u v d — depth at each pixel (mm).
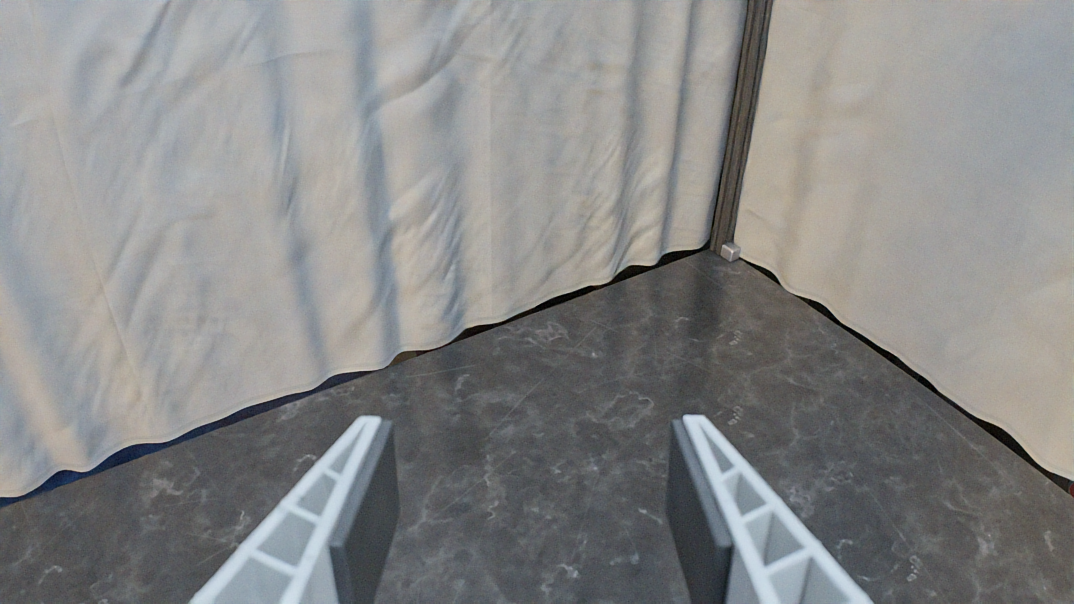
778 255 924
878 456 677
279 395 722
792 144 847
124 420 636
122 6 456
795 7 768
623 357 794
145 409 634
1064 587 535
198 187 569
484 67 662
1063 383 622
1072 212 569
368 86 606
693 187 926
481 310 823
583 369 776
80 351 576
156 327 604
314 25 550
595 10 698
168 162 541
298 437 680
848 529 605
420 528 601
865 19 696
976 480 647
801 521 614
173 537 572
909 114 691
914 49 660
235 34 517
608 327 837
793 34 785
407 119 640
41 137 468
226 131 556
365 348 746
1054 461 645
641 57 769
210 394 672
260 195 600
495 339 813
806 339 829
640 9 727
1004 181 623
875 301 809
